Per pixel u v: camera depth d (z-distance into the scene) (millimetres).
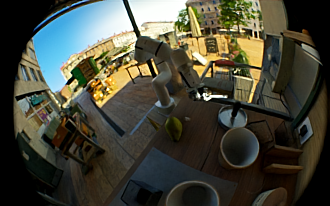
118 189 216
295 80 140
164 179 232
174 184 213
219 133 296
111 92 3611
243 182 147
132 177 251
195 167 239
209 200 126
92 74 4519
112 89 3673
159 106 659
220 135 289
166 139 344
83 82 3748
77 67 3194
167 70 569
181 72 356
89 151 1173
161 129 386
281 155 110
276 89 270
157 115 707
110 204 160
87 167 1052
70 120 852
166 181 225
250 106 326
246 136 175
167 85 2043
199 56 2984
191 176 220
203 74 644
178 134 308
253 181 131
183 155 280
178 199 151
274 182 79
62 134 657
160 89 547
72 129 831
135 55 424
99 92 3206
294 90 161
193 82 346
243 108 359
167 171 250
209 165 229
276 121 211
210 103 414
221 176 191
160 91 557
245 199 103
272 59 264
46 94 2828
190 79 353
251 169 162
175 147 309
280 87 242
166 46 333
